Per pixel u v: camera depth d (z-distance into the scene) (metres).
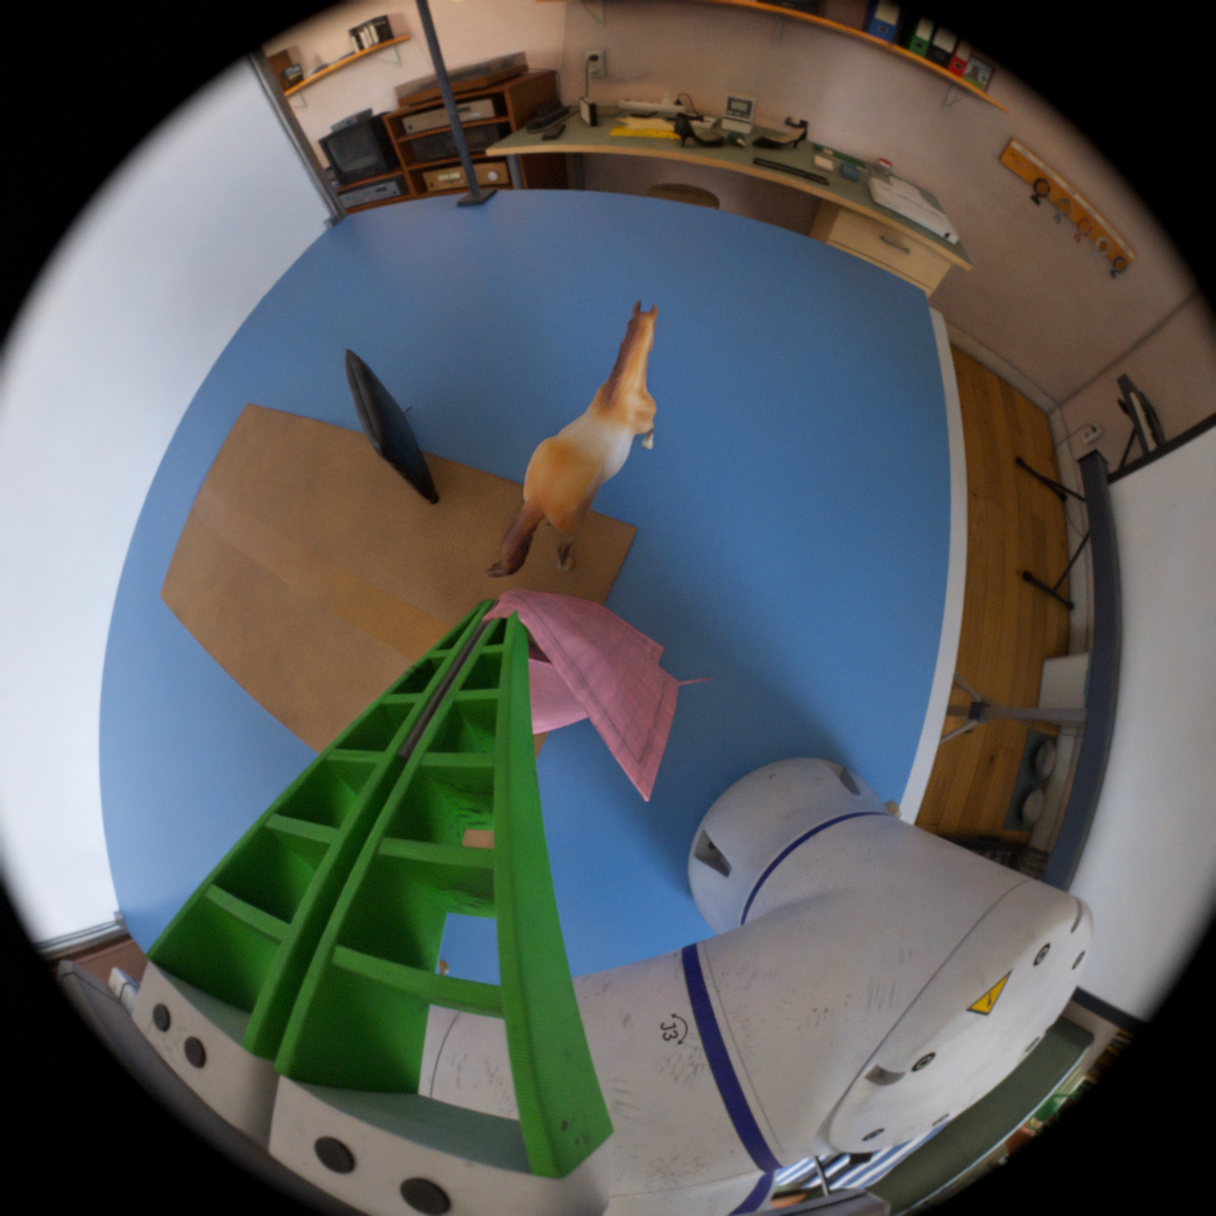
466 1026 0.130
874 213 0.649
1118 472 0.373
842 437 0.394
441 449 0.401
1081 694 0.891
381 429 0.277
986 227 0.702
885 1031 0.072
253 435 0.417
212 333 0.423
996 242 0.735
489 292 0.441
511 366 0.416
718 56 0.472
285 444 0.409
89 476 0.271
